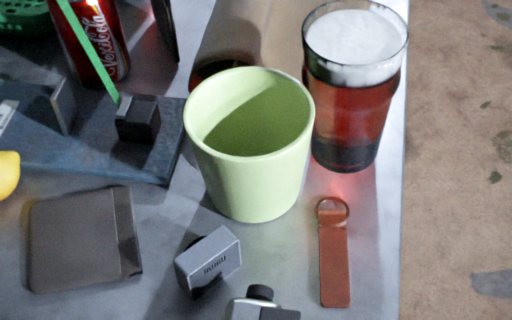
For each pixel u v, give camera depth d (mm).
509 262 1440
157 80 720
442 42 1933
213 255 521
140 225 594
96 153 631
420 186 1586
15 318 537
